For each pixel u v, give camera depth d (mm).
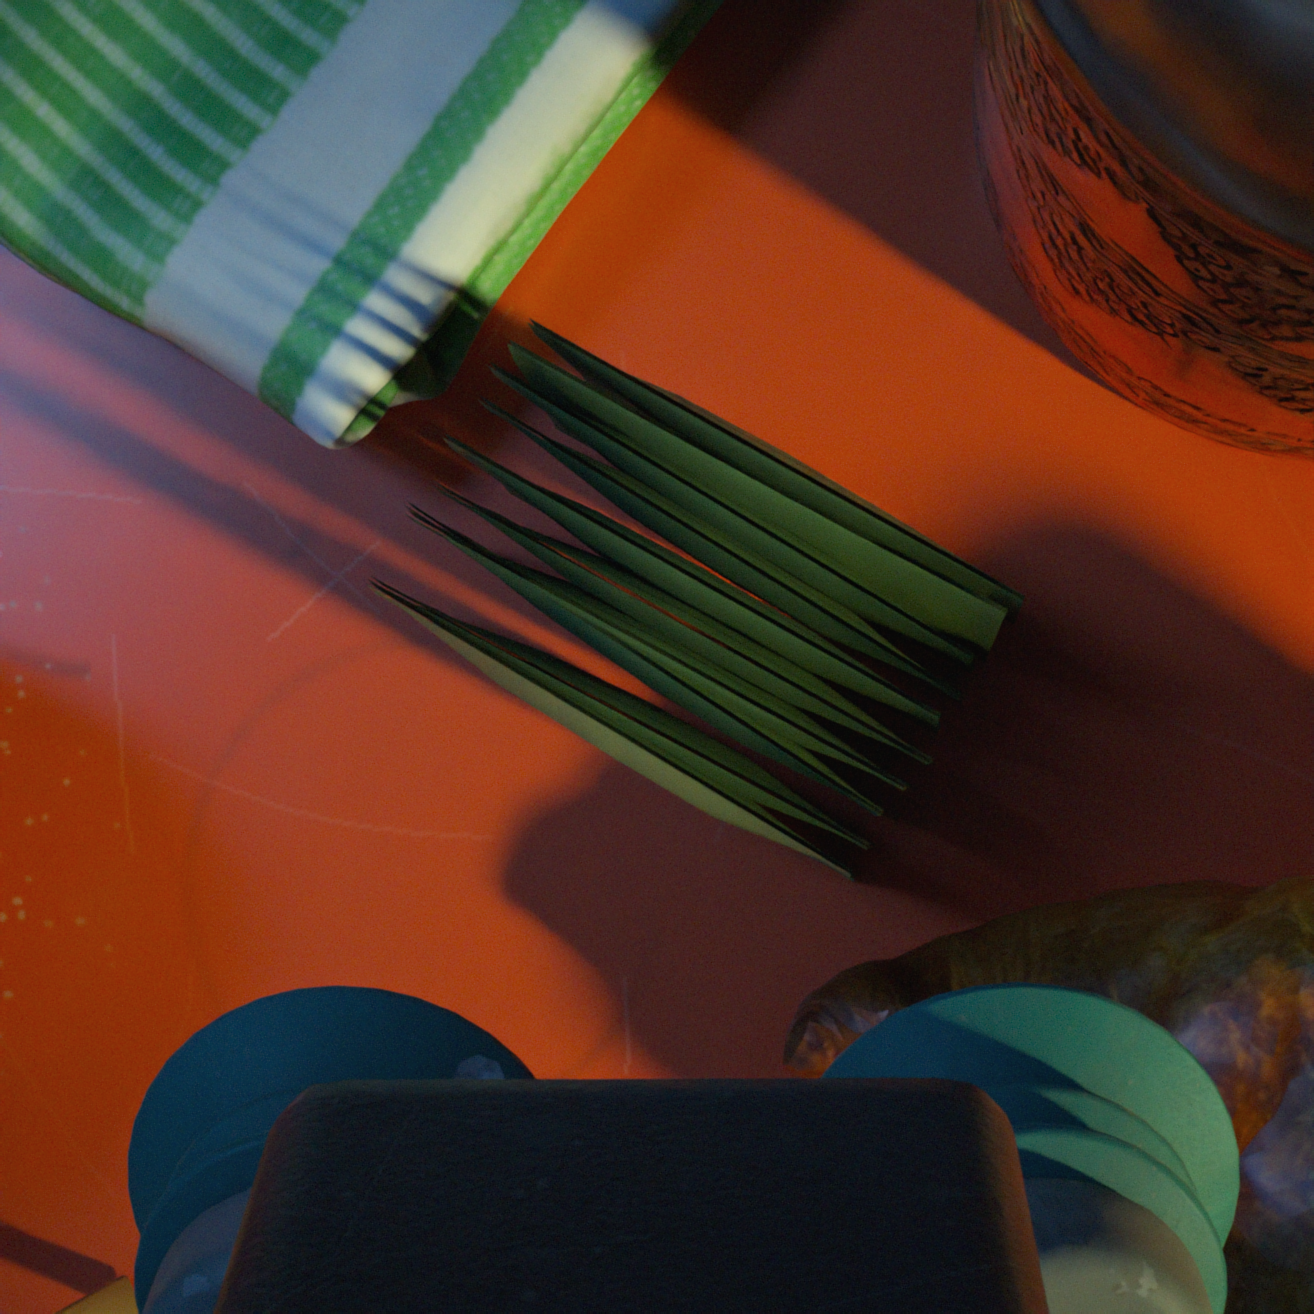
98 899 323
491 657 278
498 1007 316
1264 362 255
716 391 318
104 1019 322
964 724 312
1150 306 258
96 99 313
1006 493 313
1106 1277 155
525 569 278
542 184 301
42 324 328
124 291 309
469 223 299
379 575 321
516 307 321
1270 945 266
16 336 328
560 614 276
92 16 315
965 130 316
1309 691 308
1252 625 309
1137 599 311
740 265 318
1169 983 269
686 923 314
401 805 319
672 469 275
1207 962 268
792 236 318
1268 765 308
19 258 317
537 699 277
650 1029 314
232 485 324
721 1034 313
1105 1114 170
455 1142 102
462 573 320
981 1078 174
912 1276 93
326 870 320
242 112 307
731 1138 102
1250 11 189
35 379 328
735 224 319
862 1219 96
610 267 320
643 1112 103
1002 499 313
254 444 324
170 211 306
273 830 321
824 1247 94
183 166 307
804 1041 287
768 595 277
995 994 175
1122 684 310
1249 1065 262
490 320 322
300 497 323
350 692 321
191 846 322
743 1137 102
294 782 321
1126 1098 174
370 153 301
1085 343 299
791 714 271
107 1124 321
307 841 320
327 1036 175
